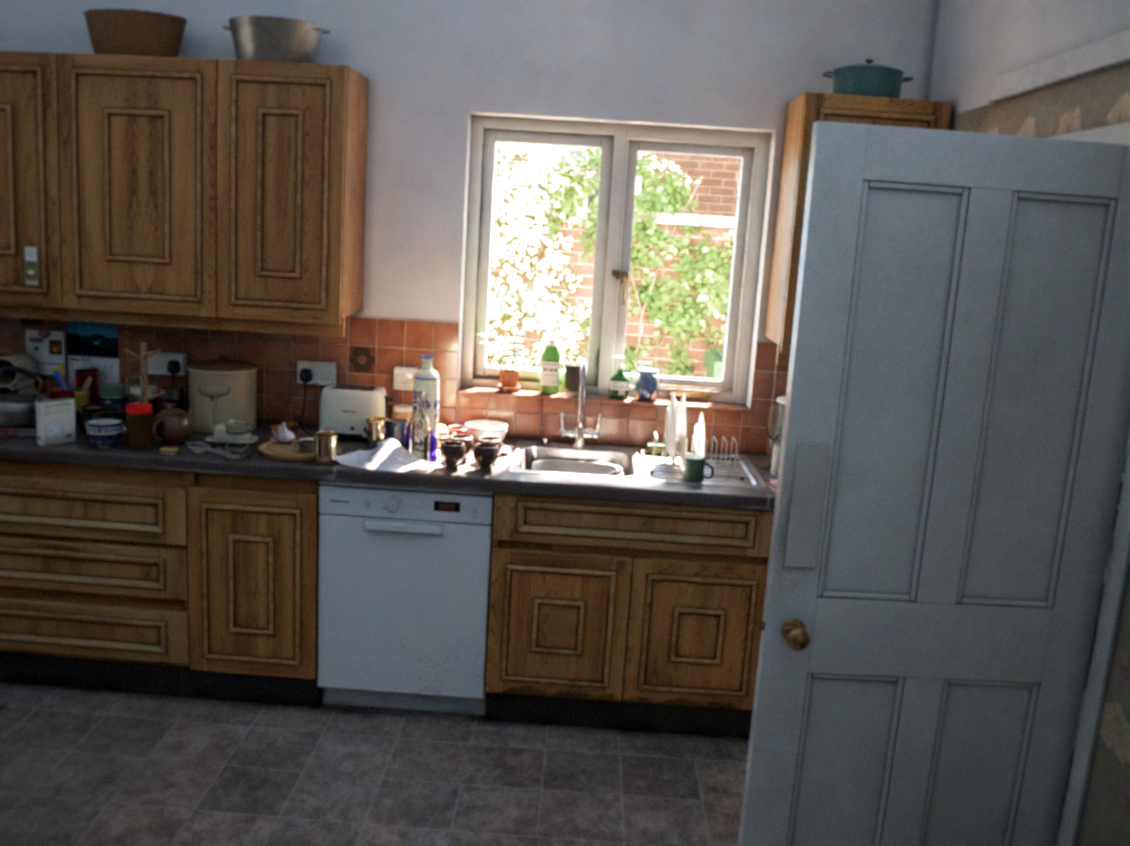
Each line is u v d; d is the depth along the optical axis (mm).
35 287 3572
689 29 3673
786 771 2308
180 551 3440
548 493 3336
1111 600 2172
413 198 3819
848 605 2230
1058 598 2230
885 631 2243
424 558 3432
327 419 3736
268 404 3980
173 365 3897
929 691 2272
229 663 3515
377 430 3648
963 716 2297
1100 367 2130
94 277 3561
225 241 3523
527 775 3247
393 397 3795
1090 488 2181
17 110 3457
